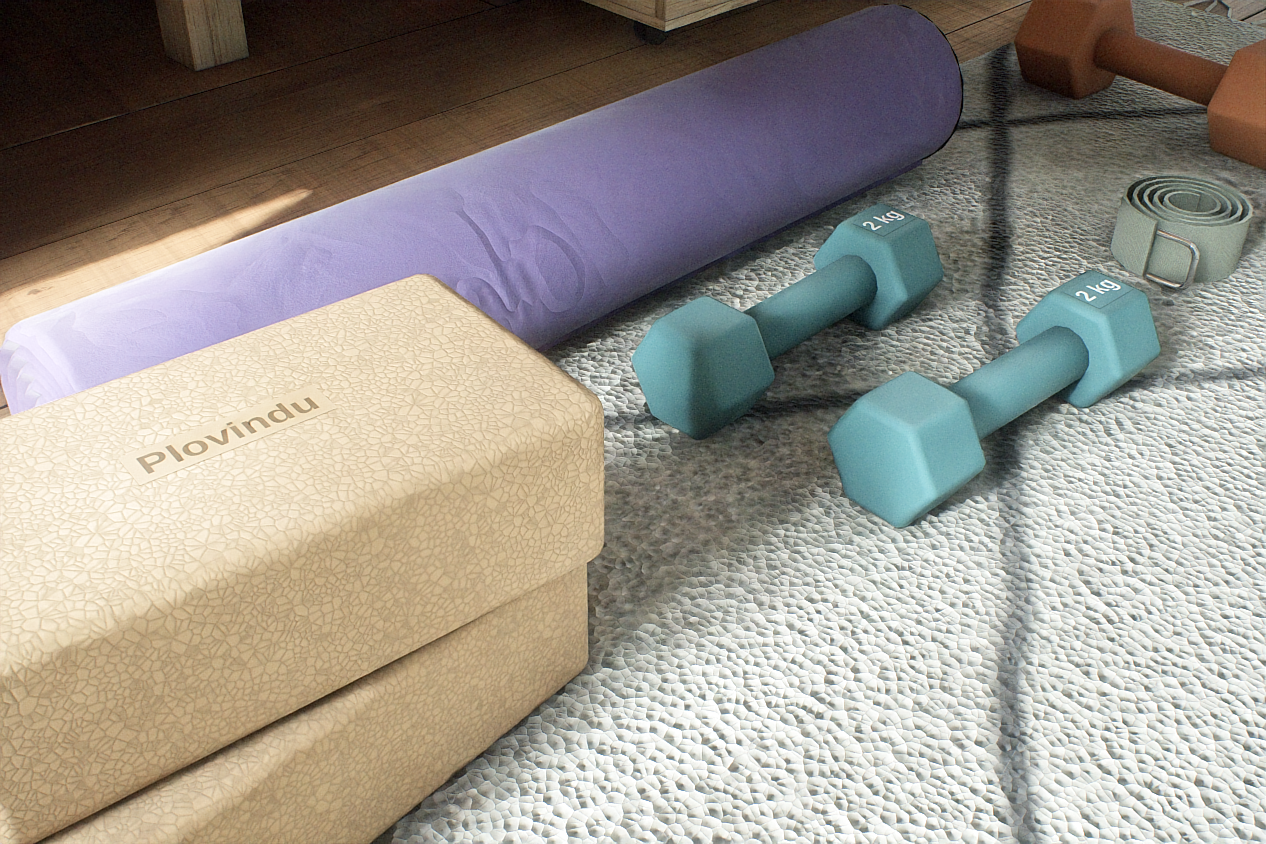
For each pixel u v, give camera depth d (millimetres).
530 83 1121
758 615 615
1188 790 538
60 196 951
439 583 476
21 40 1186
